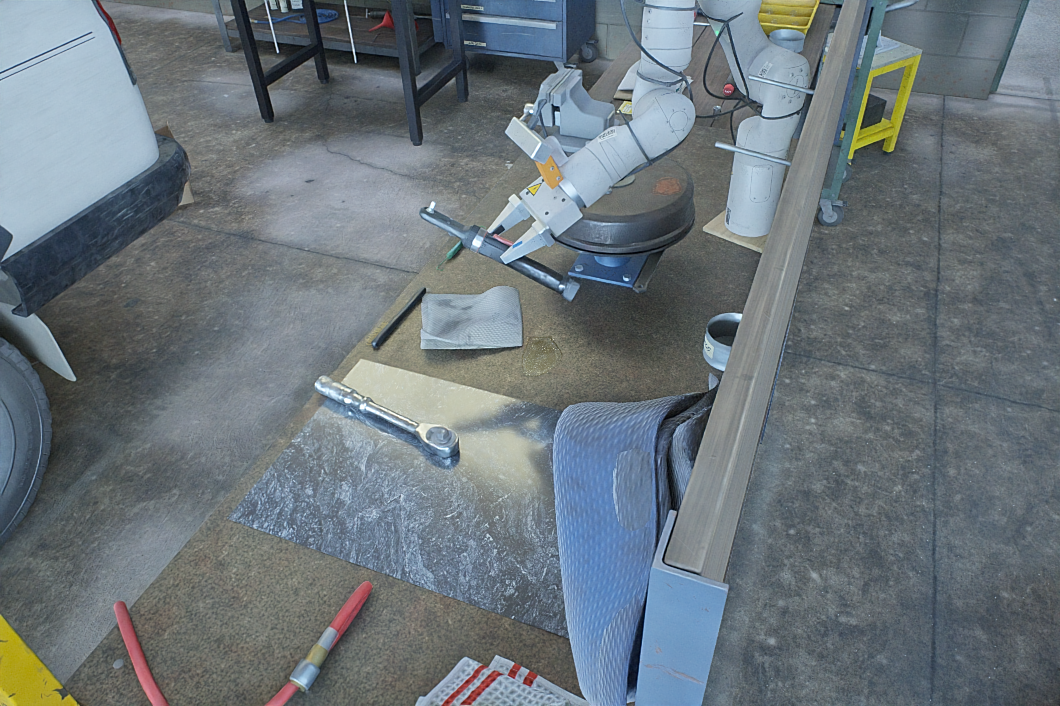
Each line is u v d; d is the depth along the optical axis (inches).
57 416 98.20
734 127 76.45
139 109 85.37
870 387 97.06
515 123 43.14
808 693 68.70
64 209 79.35
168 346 107.84
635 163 44.99
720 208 62.22
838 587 76.40
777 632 73.09
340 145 152.43
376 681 33.91
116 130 82.76
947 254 117.83
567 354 49.63
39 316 114.03
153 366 104.78
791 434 91.64
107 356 106.68
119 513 86.32
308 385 100.89
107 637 35.95
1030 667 69.81
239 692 33.77
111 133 82.28
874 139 136.42
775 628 73.39
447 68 156.88
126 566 81.09
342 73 180.12
